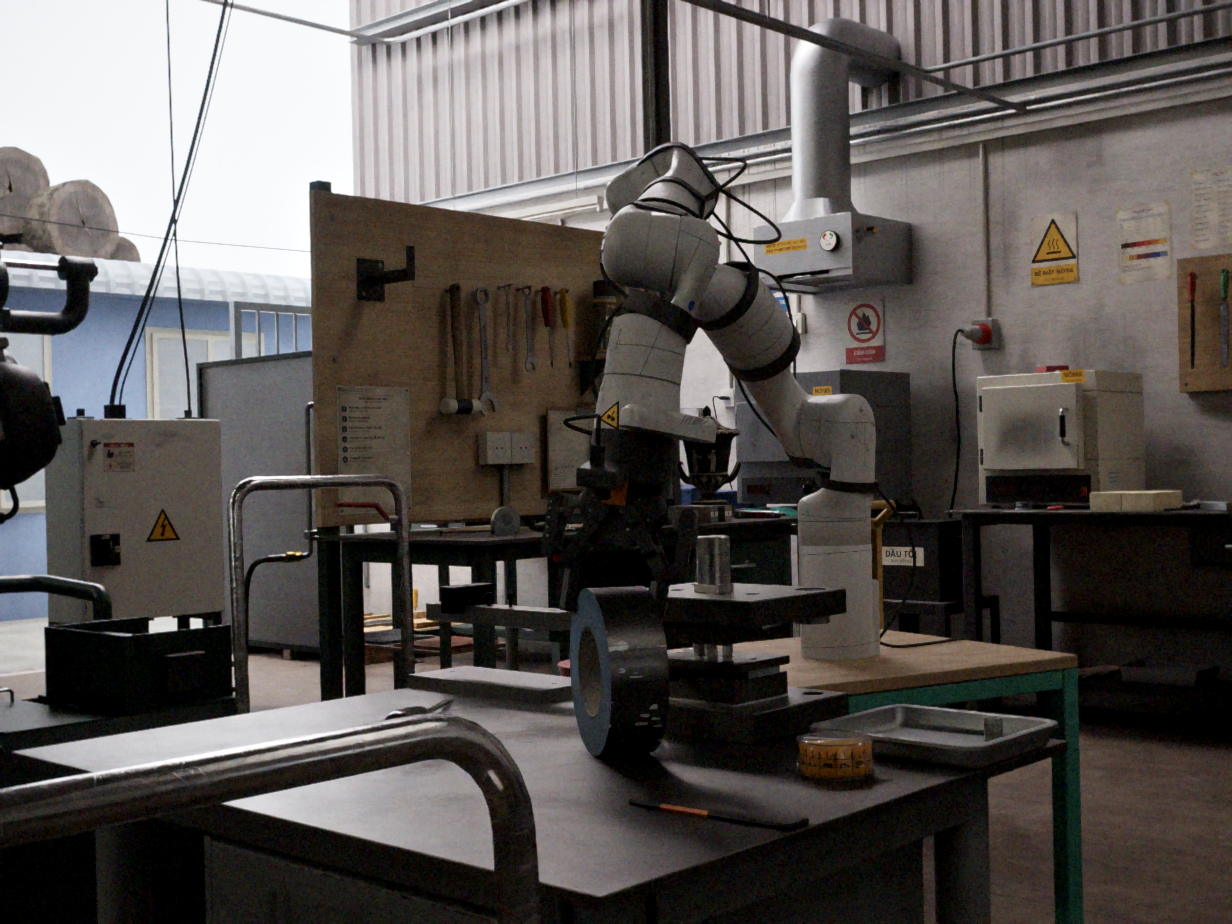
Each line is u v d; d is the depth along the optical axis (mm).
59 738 3129
